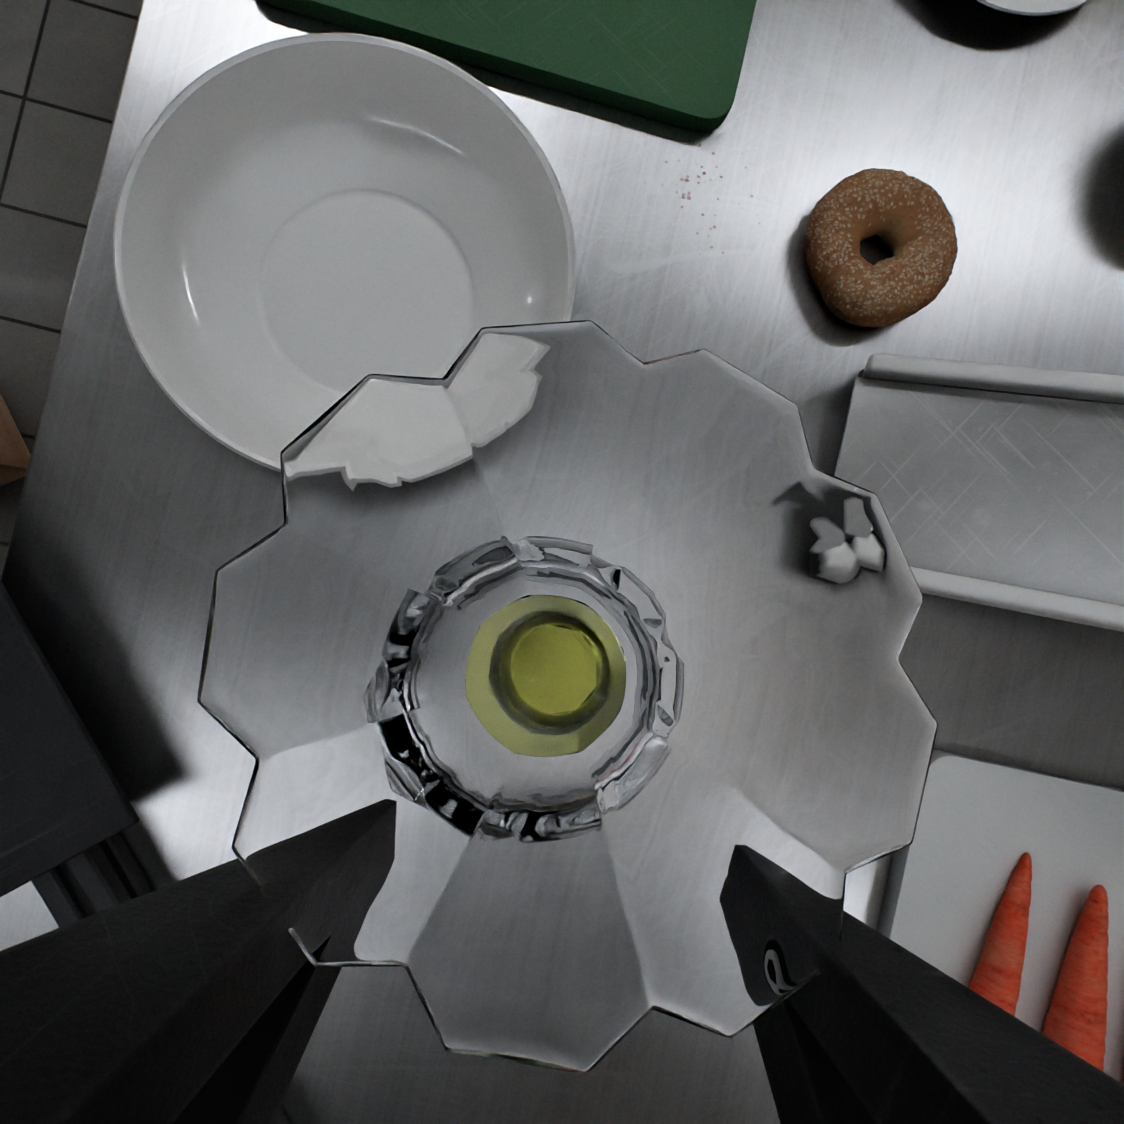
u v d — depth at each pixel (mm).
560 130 379
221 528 362
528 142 327
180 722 360
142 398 358
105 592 356
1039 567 339
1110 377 329
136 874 350
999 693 405
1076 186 409
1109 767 412
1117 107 411
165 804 359
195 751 360
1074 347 409
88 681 355
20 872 318
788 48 391
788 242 392
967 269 402
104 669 356
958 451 356
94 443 355
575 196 380
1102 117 410
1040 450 344
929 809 387
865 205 368
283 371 356
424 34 359
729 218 388
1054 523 339
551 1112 379
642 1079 384
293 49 318
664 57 371
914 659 399
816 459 393
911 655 399
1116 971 398
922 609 400
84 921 54
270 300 358
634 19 369
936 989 61
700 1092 387
